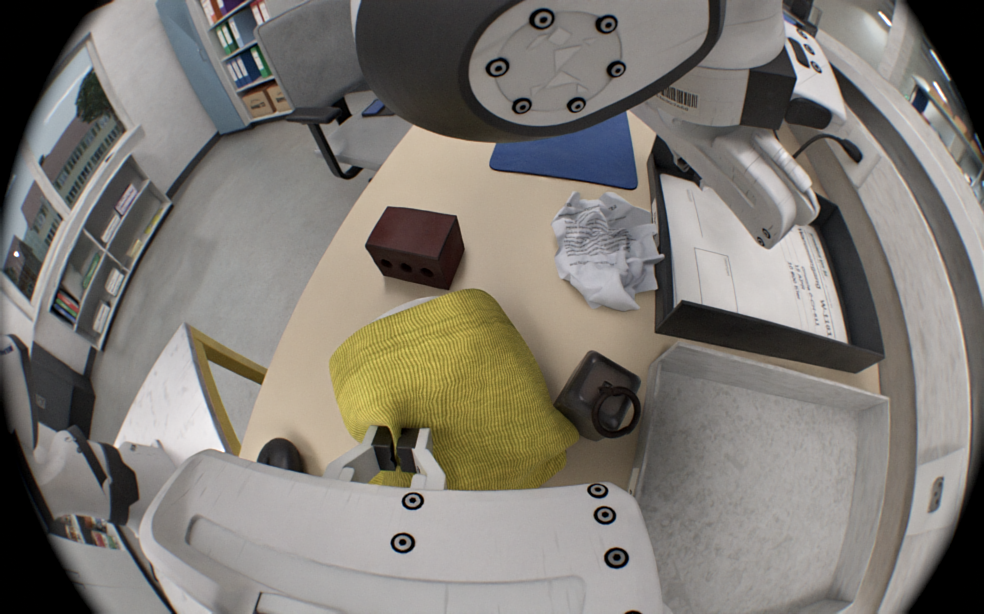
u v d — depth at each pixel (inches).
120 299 50.88
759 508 7.23
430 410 6.22
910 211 5.23
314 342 11.16
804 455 7.71
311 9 23.33
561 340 10.80
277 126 78.22
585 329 10.93
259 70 64.67
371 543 3.08
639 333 10.75
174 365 13.19
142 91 37.42
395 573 2.73
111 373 40.32
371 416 5.42
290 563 2.53
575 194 12.65
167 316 47.14
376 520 3.43
